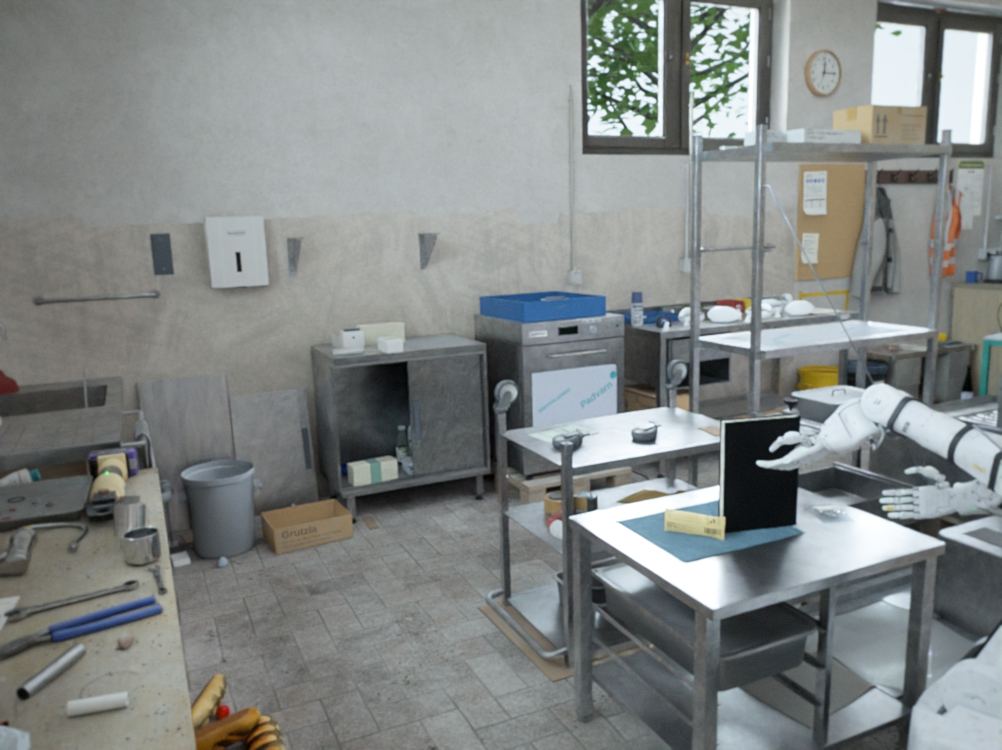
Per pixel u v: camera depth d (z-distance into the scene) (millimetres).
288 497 4189
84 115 3643
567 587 2548
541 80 4566
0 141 3523
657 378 4432
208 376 4028
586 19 4770
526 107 4553
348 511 3806
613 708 2389
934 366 3347
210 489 3514
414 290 4437
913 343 6230
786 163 5417
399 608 3067
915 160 5931
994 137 6479
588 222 4837
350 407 4354
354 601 3138
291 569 3457
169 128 3798
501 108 4490
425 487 4501
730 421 2062
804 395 3505
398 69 4213
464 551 3589
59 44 3560
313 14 3992
